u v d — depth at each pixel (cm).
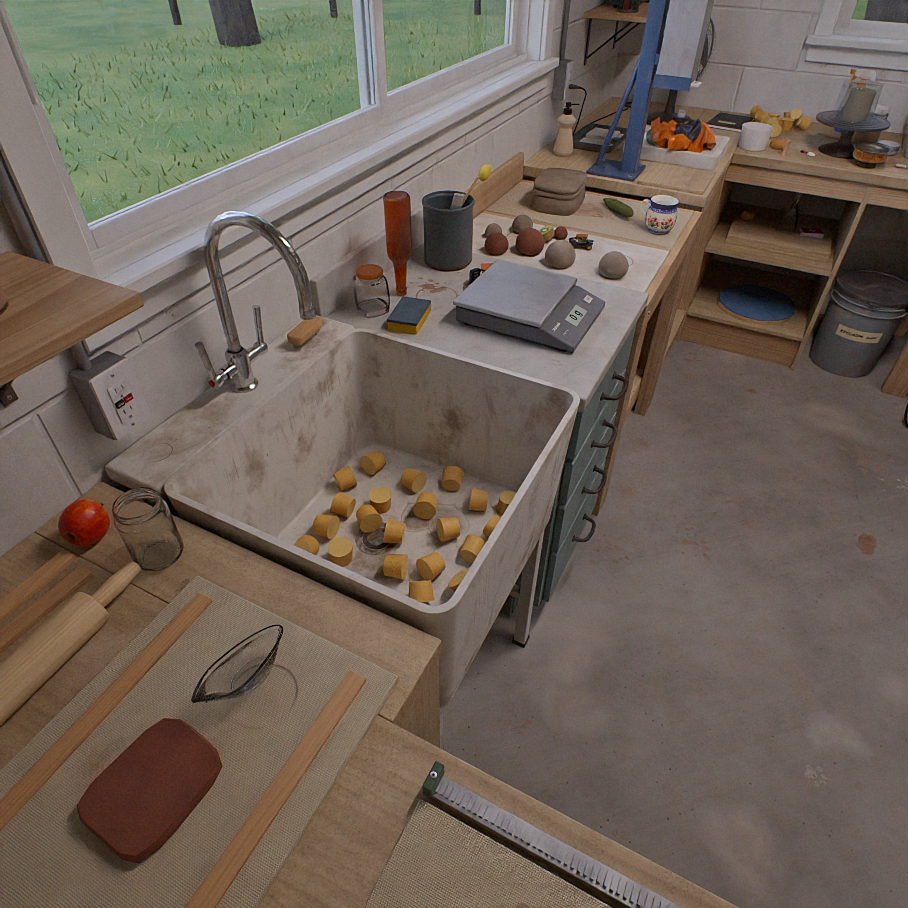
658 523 214.4
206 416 117.9
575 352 139.3
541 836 67.7
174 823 66.8
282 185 127.3
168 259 102.3
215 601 89.1
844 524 214.7
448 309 152.8
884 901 135.3
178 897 63.3
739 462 237.2
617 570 199.7
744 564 201.8
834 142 244.1
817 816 147.5
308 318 104.1
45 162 83.2
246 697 78.7
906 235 283.6
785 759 157.1
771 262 260.1
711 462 237.1
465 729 162.0
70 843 66.7
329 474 147.8
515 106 211.7
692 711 166.0
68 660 83.8
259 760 73.1
